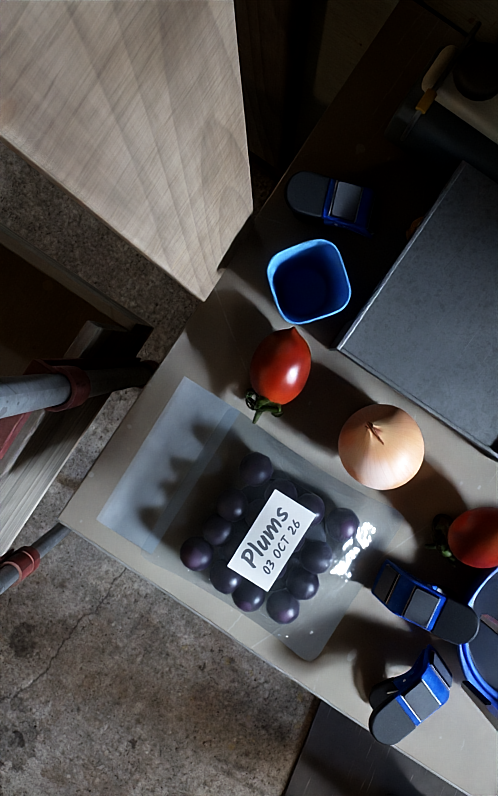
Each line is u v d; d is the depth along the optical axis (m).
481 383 0.653
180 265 0.483
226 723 1.631
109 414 1.594
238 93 0.350
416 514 0.731
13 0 0.143
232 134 0.391
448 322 0.650
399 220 0.715
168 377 0.726
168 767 1.639
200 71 0.278
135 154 0.268
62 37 0.170
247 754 1.635
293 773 1.623
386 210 0.714
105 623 1.621
